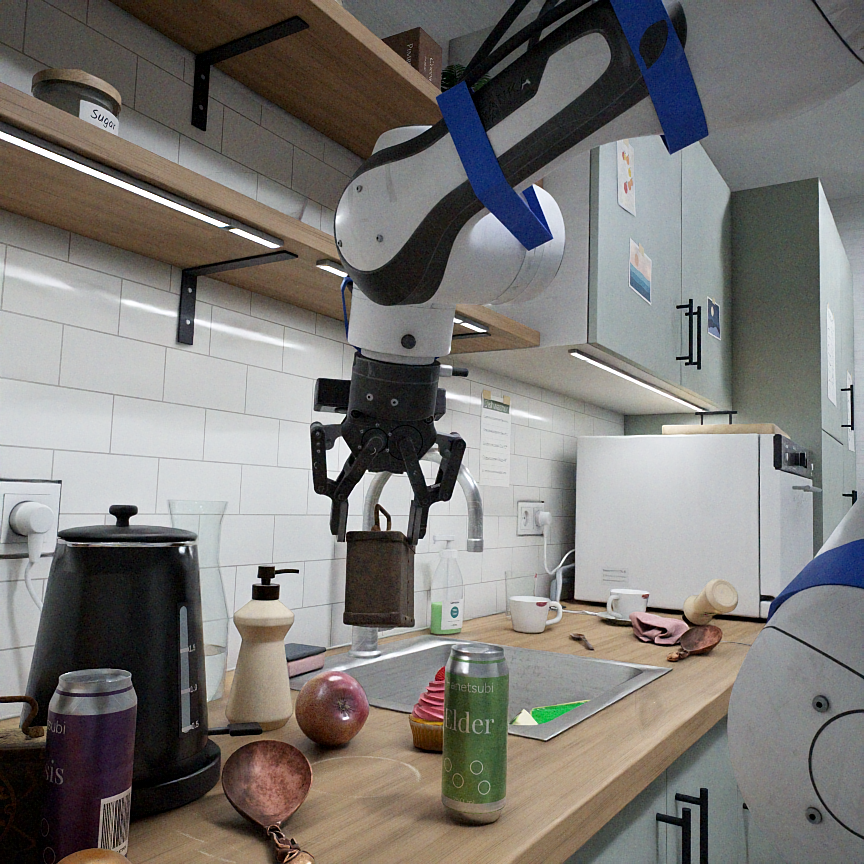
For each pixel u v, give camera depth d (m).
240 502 1.183
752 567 1.841
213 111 1.155
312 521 1.318
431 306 0.636
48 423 0.931
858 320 3.320
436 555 1.640
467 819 0.630
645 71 0.405
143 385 1.043
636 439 2.016
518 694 1.366
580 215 1.533
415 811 0.655
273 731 0.865
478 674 0.636
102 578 0.648
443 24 1.725
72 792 0.488
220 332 1.158
